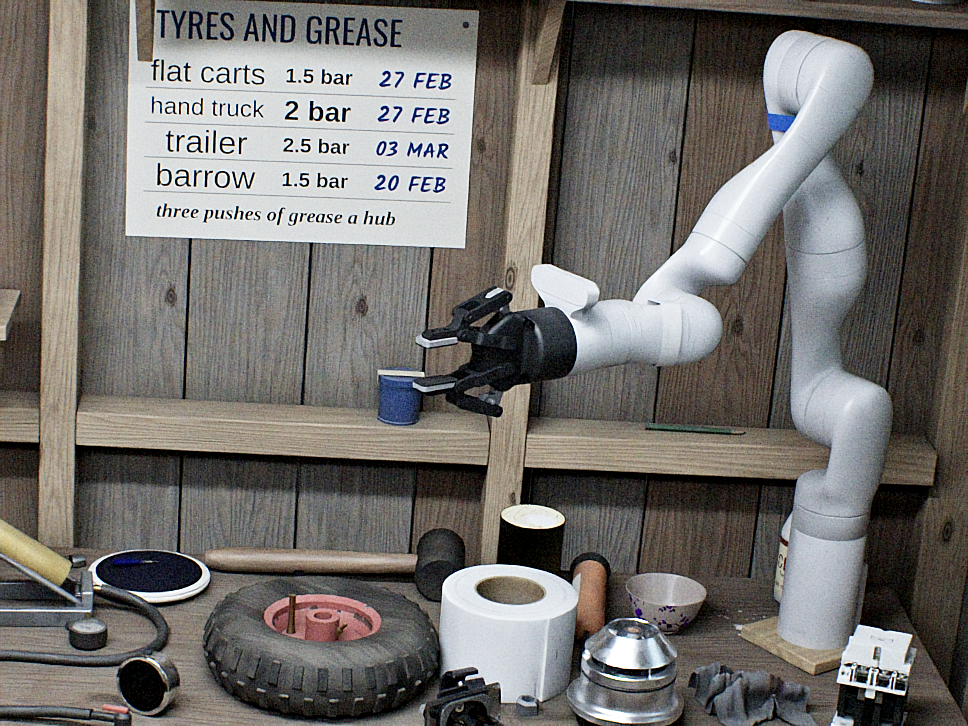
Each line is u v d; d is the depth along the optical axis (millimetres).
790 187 2526
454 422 2981
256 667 2545
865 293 3003
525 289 2898
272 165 2896
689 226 2959
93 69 2844
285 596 2693
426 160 2907
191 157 2885
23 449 2994
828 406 2715
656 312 2469
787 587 2808
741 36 2885
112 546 3045
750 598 2973
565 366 2405
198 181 2896
